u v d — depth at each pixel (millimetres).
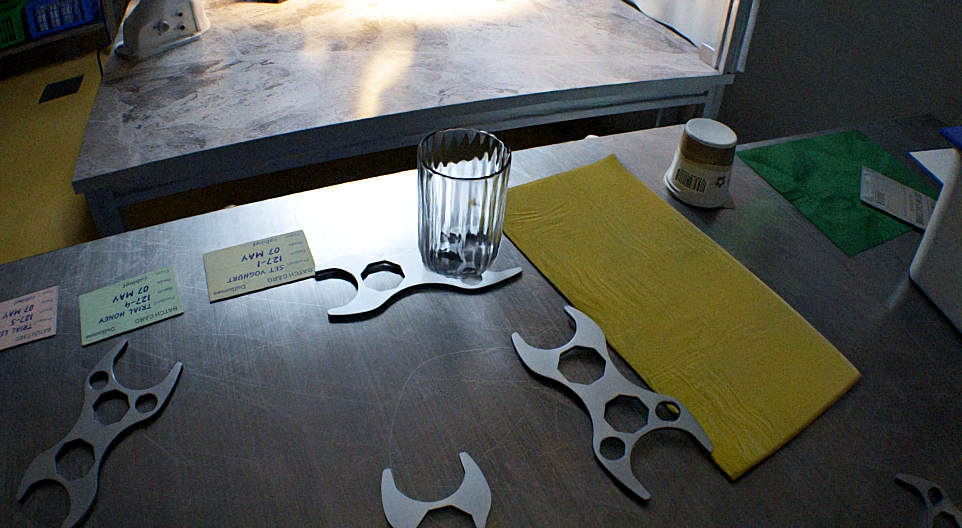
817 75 1329
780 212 579
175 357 407
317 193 562
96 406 365
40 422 347
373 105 946
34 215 1907
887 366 425
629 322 454
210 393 387
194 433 361
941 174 740
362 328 442
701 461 365
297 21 1234
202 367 403
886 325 461
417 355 426
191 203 1996
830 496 339
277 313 447
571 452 371
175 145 845
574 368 423
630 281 489
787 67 1417
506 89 1008
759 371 420
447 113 966
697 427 375
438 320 452
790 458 364
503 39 1180
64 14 2762
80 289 448
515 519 334
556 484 353
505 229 532
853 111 1251
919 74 1042
